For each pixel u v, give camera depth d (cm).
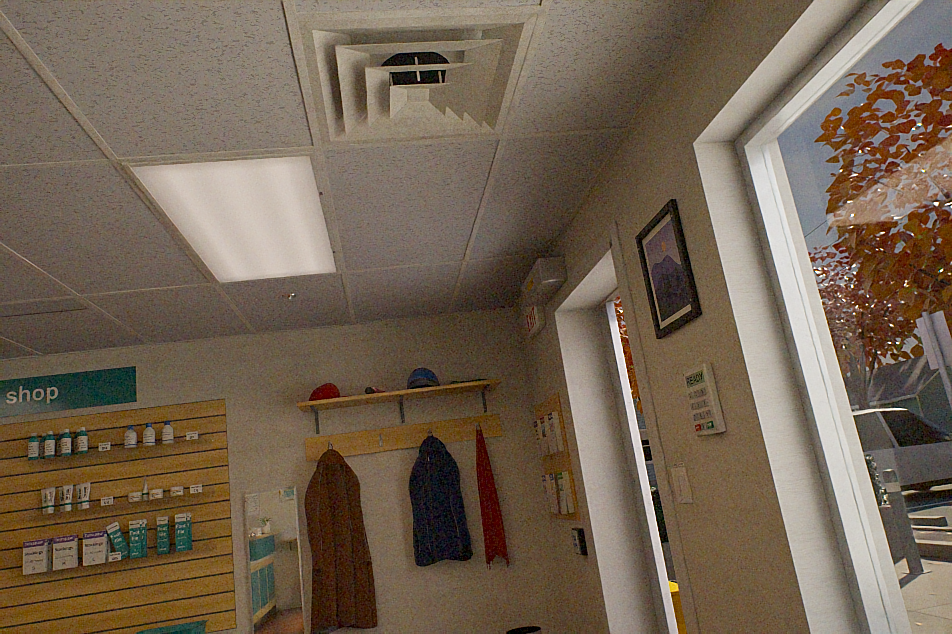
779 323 180.3
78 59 161.3
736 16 164.1
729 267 182.8
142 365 407.5
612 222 259.1
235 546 388.1
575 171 259.2
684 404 214.1
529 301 354.2
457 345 435.2
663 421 231.5
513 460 420.6
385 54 182.5
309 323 414.7
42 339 370.4
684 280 203.6
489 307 438.1
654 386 235.9
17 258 263.7
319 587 380.7
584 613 357.5
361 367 423.8
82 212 235.6
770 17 151.2
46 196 221.5
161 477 390.8
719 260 183.8
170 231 259.5
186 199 235.3
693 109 189.2
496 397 429.6
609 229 260.2
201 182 225.2
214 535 386.3
